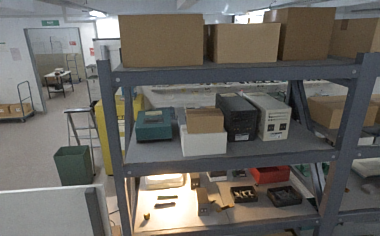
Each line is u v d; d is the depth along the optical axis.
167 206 1.467
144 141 1.313
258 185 1.638
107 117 0.994
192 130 1.139
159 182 1.622
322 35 1.127
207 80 0.987
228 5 5.688
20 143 4.582
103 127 3.179
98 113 3.101
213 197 1.538
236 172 1.765
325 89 3.877
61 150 3.290
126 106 1.480
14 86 5.828
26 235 1.097
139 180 1.828
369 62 1.033
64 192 1.035
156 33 0.990
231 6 5.704
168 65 1.042
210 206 1.461
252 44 1.079
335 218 1.367
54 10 5.326
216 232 1.308
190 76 0.974
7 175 3.575
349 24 1.232
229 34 1.050
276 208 1.432
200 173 1.794
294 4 3.667
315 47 1.145
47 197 1.035
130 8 5.483
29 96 5.761
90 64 5.772
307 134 1.386
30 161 3.947
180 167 1.127
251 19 5.583
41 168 3.743
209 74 0.979
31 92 5.926
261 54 1.101
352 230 1.798
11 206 1.032
